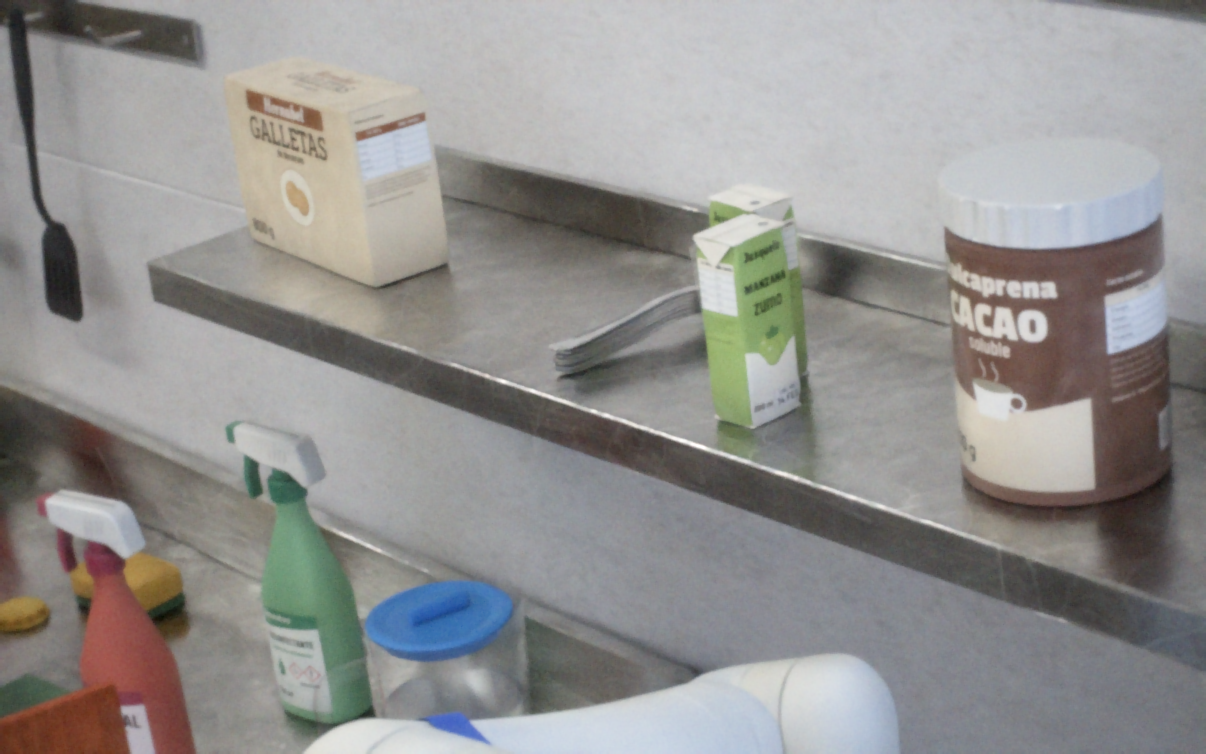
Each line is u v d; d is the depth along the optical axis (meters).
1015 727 1.762
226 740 2.209
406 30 2.045
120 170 2.503
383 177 1.842
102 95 2.482
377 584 2.325
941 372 1.587
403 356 1.745
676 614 2.029
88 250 2.616
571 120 1.919
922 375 1.586
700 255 1.517
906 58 1.629
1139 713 1.663
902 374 1.591
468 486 2.202
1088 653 1.682
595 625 2.123
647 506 2.010
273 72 1.954
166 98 2.384
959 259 1.370
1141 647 1.295
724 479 1.517
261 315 1.877
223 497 2.503
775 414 1.546
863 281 1.709
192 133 2.368
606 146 1.898
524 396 1.649
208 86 2.317
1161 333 1.377
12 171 2.697
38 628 2.461
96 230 2.587
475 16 1.968
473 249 1.920
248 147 1.961
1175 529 1.344
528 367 1.678
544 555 2.146
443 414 2.194
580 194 1.916
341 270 1.896
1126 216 1.330
